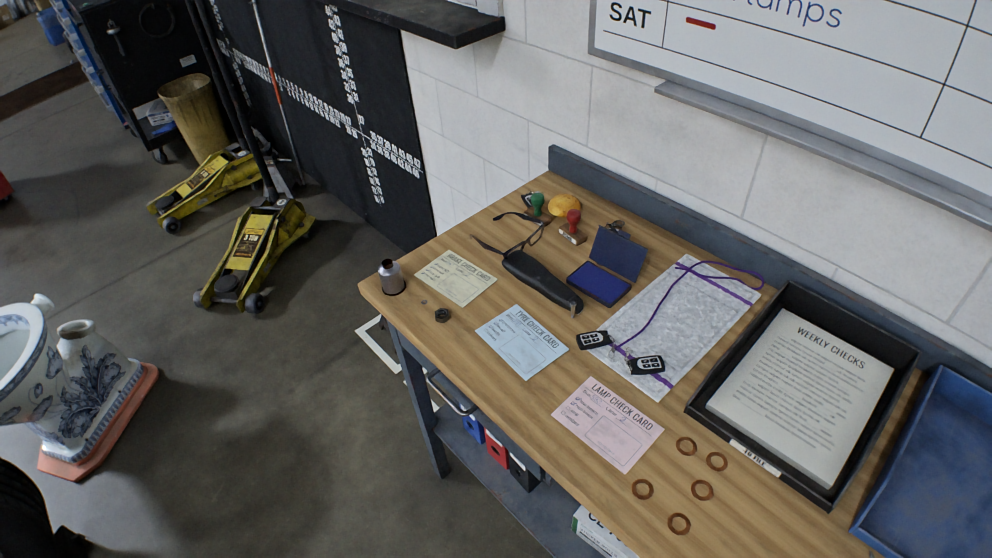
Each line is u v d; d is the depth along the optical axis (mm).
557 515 1327
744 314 994
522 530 1609
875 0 662
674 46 945
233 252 2453
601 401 878
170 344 2245
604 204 1266
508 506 1353
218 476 1788
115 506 1710
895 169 750
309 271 2529
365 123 2147
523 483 1363
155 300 2452
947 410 805
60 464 1807
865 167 757
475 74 1460
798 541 693
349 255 2595
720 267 1089
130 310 2413
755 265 1045
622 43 1027
